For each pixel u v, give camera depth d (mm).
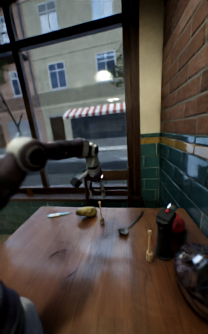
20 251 474
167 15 743
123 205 1220
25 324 238
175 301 302
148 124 989
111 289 335
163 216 376
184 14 553
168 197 869
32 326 251
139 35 848
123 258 411
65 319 290
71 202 1308
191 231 489
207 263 220
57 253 451
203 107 452
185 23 549
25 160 210
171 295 313
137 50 870
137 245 452
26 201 1403
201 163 476
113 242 474
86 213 599
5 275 396
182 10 570
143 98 946
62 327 278
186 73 557
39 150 223
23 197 1353
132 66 900
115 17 913
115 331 266
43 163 238
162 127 936
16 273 398
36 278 378
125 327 270
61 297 329
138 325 271
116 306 302
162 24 815
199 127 480
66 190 1377
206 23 422
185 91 573
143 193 1154
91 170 412
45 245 489
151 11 807
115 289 334
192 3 487
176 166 708
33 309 276
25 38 1043
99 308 302
